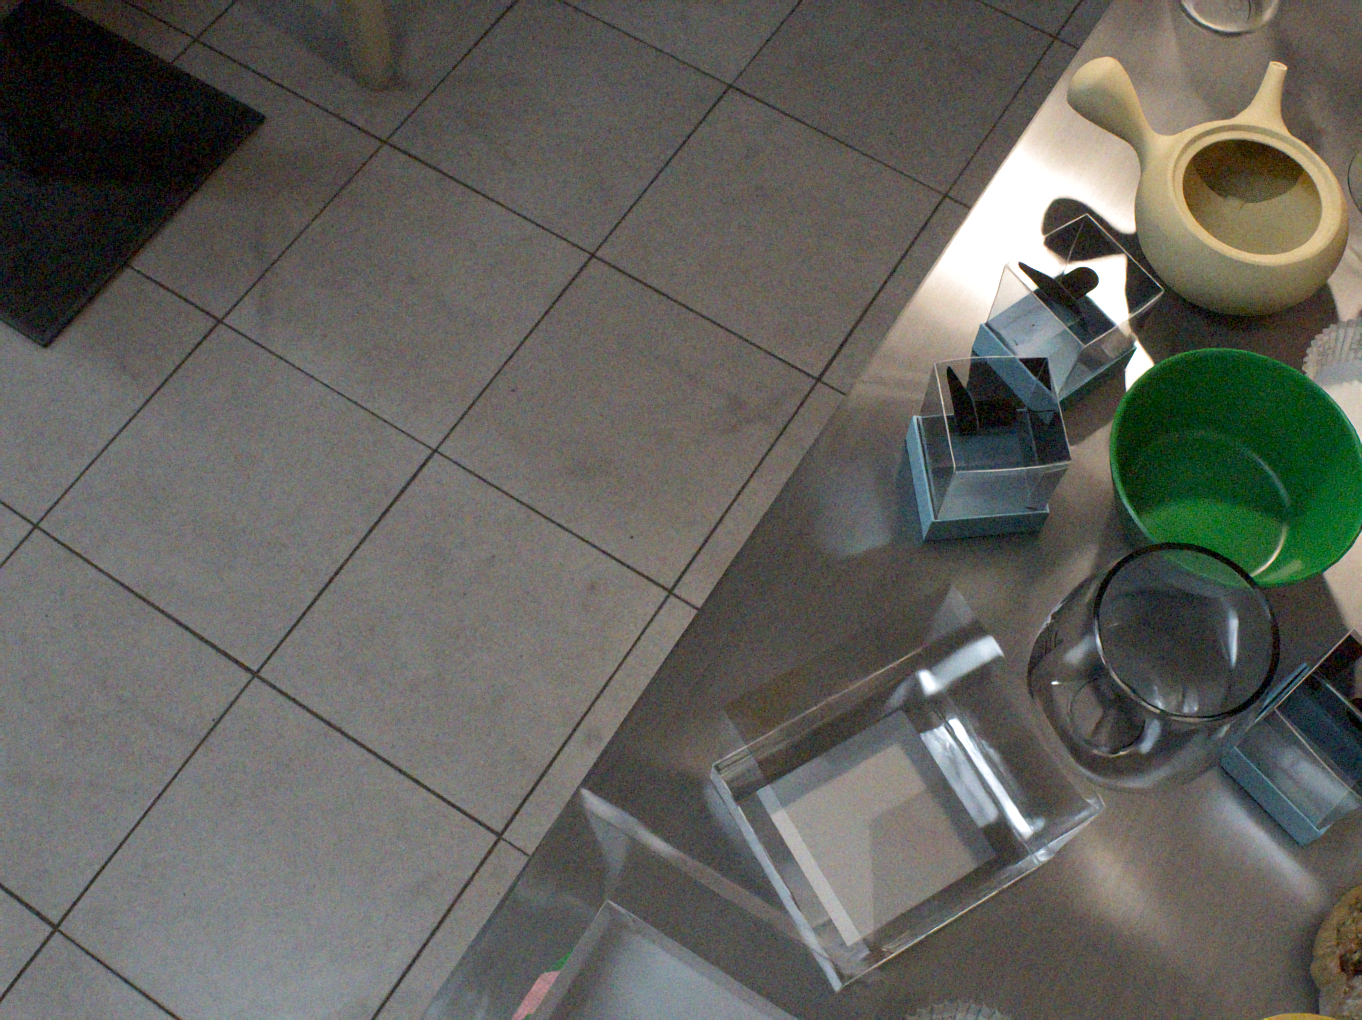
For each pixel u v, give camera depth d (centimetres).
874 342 177.4
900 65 195.8
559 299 178.6
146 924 146.1
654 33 196.8
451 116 189.9
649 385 173.9
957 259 71.8
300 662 158.3
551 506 166.9
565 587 162.9
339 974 144.8
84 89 189.3
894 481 66.6
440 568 163.4
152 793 151.8
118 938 145.5
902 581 64.6
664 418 172.1
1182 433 67.2
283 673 157.7
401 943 146.3
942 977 57.5
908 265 182.2
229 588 161.6
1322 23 79.3
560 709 157.0
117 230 180.1
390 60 189.6
